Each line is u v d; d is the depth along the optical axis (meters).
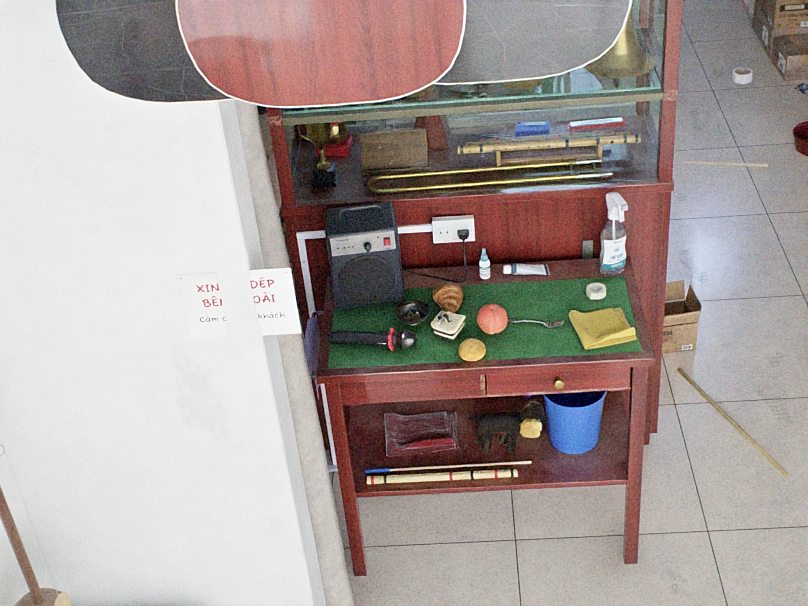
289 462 2.459
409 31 1.512
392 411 3.727
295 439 2.556
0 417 2.355
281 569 2.605
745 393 4.185
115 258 2.126
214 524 2.528
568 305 3.318
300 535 2.551
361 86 1.562
